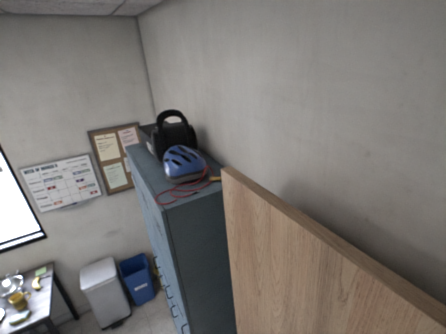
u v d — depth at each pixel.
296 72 0.723
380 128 0.556
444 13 0.409
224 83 1.098
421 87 0.466
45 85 1.868
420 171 0.509
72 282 2.501
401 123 0.515
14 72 1.750
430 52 0.440
